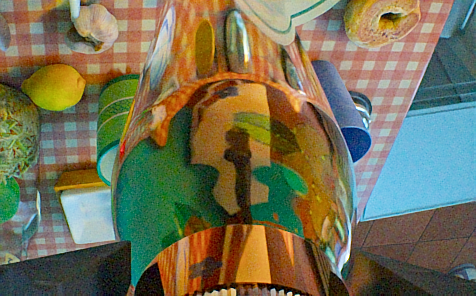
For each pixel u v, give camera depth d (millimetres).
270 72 202
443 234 2733
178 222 155
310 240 154
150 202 164
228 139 168
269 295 123
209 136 170
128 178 179
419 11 753
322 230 159
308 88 209
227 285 125
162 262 141
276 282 126
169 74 212
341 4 758
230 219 151
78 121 833
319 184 167
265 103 182
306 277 131
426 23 800
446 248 2832
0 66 743
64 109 751
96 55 757
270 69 205
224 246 136
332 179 174
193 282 128
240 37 232
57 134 844
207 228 150
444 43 1586
